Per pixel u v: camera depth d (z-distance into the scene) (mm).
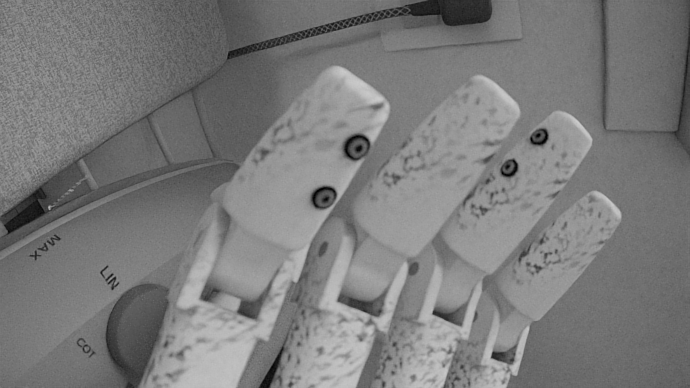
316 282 64
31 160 172
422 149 59
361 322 62
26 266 148
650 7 215
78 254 164
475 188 74
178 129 497
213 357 50
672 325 354
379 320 65
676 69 227
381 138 384
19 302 133
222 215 56
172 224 201
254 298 57
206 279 52
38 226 185
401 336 71
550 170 65
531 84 297
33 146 173
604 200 71
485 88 55
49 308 138
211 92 438
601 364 430
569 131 63
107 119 213
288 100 403
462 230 71
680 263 315
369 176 416
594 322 399
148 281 176
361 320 62
